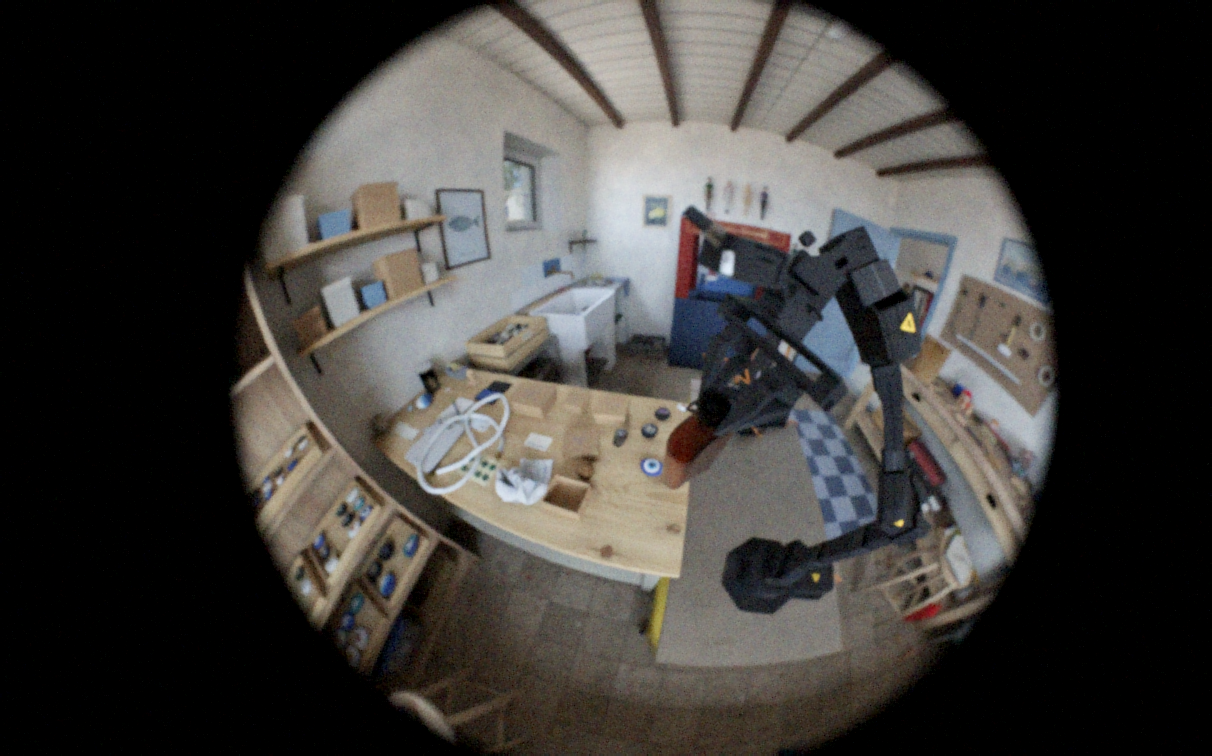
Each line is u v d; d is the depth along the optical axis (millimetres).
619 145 1721
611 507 536
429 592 538
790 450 767
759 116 1121
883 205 1374
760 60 446
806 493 612
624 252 2434
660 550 448
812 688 323
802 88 592
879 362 145
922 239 1091
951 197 567
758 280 122
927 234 987
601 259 2522
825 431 1781
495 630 602
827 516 1131
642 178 1919
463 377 952
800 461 722
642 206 2102
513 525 464
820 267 138
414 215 525
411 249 564
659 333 2944
